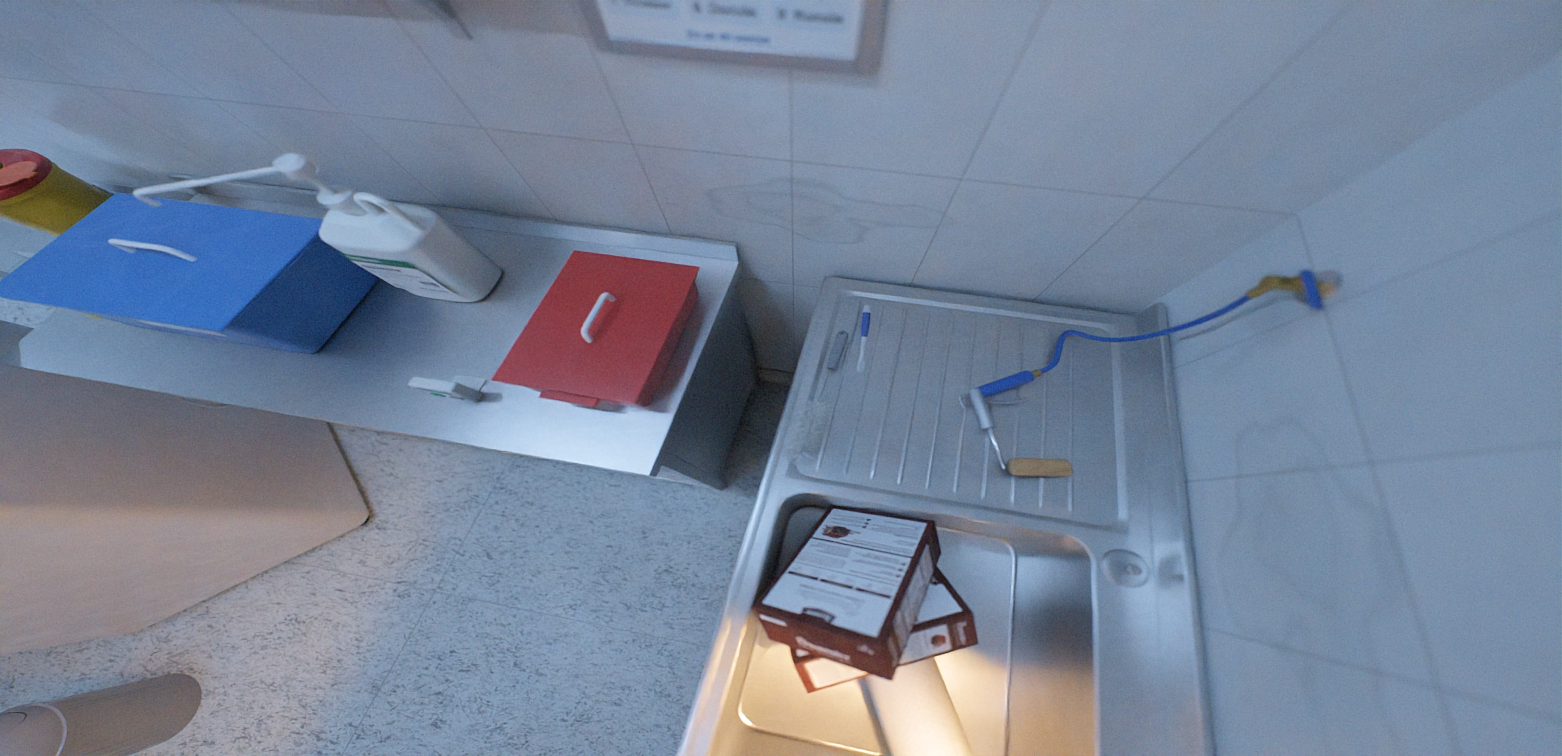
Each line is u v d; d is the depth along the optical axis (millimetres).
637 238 973
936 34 501
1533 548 367
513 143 782
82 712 1159
